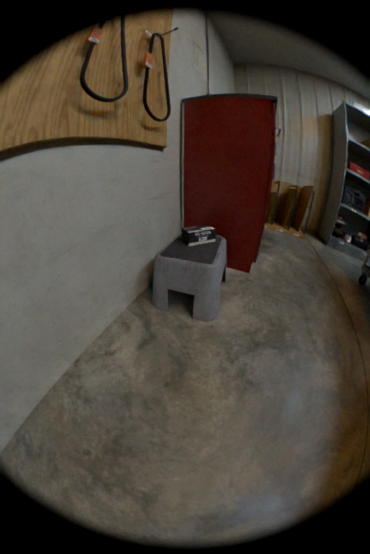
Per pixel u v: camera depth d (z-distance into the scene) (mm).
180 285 520
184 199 750
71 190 267
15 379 166
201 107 415
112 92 171
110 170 346
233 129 442
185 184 699
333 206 1164
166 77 222
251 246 733
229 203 664
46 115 90
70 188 262
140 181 473
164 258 500
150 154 455
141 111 292
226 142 495
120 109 232
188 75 329
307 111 730
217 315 576
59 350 328
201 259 495
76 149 221
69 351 365
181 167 671
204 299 515
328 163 1056
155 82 238
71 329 370
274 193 1499
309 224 1689
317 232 1663
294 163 1335
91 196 329
